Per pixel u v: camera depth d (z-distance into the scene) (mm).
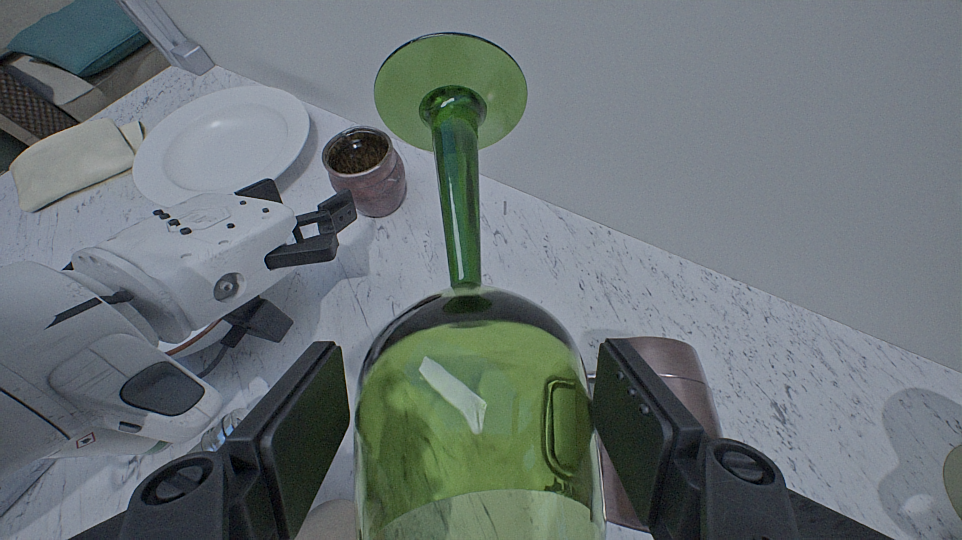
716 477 60
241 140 517
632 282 394
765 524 52
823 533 56
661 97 271
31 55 1262
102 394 164
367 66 418
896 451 308
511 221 440
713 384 340
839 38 195
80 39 1203
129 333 179
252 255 231
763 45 214
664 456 71
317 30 412
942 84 189
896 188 240
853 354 348
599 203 404
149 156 469
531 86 323
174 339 224
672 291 387
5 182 505
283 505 70
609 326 371
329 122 540
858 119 220
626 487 87
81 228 460
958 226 239
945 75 186
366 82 444
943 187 226
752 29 211
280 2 405
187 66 600
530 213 444
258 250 235
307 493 80
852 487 297
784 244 321
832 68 207
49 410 155
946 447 308
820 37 199
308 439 81
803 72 215
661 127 291
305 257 250
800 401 330
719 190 311
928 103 198
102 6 1284
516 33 289
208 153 506
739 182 295
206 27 535
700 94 255
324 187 478
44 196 467
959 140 204
